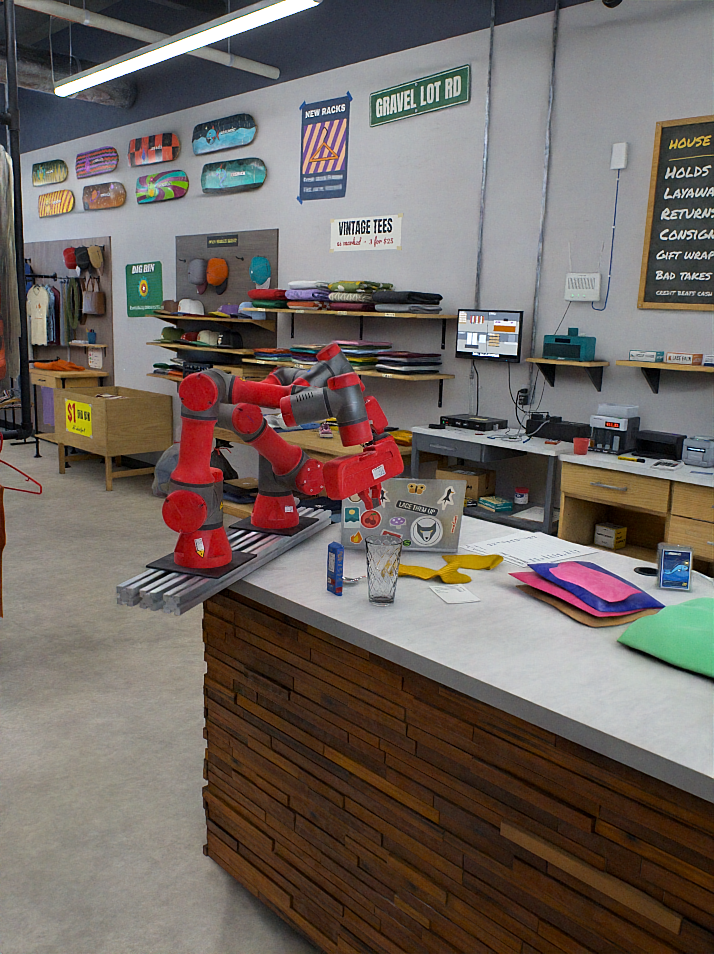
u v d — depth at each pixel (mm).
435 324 4741
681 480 3286
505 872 1407
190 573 1735
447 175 4554
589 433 4026
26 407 2968
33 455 7960
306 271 5482
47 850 2250
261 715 1884
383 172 4889
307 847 1817
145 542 5195
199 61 6057
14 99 2760
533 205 4186
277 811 1875
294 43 5308
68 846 2270
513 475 4473
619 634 1593
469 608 1708
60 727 2906
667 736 1207
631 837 1227
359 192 5049
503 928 1425
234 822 2007
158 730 2911
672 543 3367
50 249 8128
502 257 4358
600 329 4001
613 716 1263
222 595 1936
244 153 5805
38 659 3451
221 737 2015
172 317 6174
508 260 4334
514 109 4199
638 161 3764
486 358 4369
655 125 3687
